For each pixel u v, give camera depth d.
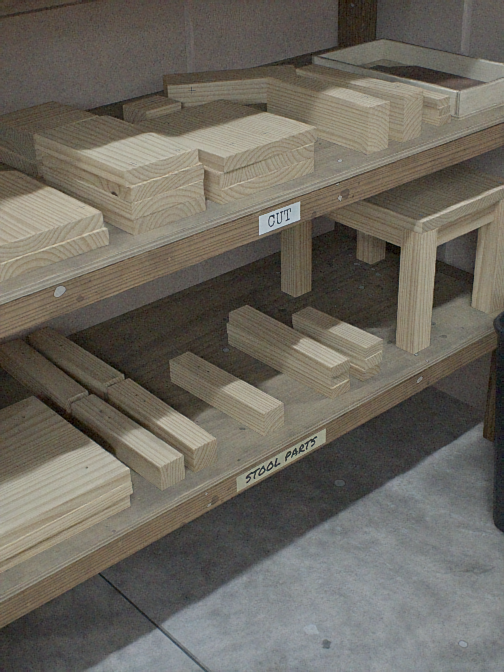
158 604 1.536
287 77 1.416
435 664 1.421
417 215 1.489
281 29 1.725
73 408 1.407
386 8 1.796
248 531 1.677
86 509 1.219
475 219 1.572
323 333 1.543
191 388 1.488
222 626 1.494
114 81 1.539
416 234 1.483
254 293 1.770
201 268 1.809
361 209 1.552
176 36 1.585
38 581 1.172
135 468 1.329
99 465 1.252
